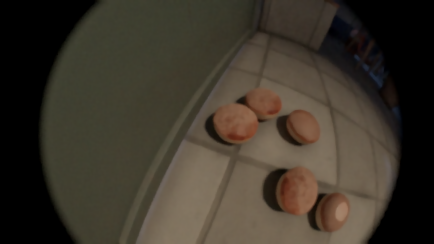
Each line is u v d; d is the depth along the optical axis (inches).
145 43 3.31
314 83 15.80
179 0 3.29
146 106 4.89
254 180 9.07
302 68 17.69
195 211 7.86
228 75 14.79
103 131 3.05
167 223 7.24
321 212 6.50
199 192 8.54
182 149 10.07
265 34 25.28
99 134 2.91
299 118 9.38
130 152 4.70
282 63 17.59
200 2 4.47
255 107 9.99
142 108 4.69
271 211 7.91
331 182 8.74
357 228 5.73
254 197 8.45
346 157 9.95
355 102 15.31
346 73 21.59
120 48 2.50
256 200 8.34
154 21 3.04
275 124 11.55
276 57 18.49
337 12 45.58
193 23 5.13
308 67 18.31
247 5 11.66
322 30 18.19
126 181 4.73
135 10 2.08
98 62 2.03
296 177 7.10
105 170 3.39
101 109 2.75
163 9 3.00
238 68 15.70
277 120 11.79
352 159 9.81
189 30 5.19
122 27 2.11
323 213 6.28
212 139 10.59
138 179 5.68
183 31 4.83
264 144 10.52
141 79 4.00
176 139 8.00
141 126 4.99
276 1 17.59
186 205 8.02
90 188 2.66
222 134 8.95
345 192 8.07
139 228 5.63
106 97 2.80
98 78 2.26
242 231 7.23
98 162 3.02
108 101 2.93
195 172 9.24
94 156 2.82
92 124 2.55
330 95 14.88
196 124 11.23
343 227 6.29
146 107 4.92
